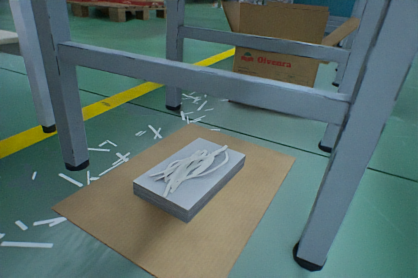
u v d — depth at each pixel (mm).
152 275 360
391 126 871
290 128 798
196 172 506
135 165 571
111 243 396
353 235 449
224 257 390
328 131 670
